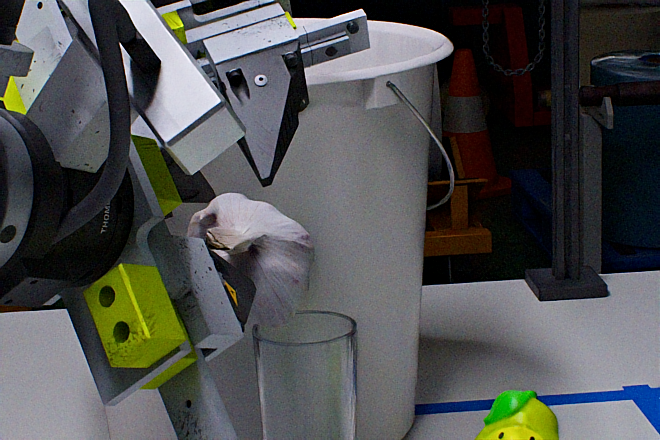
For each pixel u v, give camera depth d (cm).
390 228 101.8
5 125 53.6
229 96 74.5
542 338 127.9
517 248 447.1
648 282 141.2
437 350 126.1
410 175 102.6
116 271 55.0
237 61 75.4
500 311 135.0
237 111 74.1
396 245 102.8
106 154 55.4
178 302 58.6
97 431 112.6
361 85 96.9
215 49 76.0
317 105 95.7
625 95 331.0
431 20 902.9
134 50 50.6
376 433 105.5
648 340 126.5
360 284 101.0
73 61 53.9
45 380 123.0
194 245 60.1
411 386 108.9
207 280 59.4
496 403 85.7
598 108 331.5
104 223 56.2
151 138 59.6
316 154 96.6
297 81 76.1
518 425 84.1
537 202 440.7
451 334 129.7
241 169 95.9
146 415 103.9
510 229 466.7
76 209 53.9
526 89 588.8
